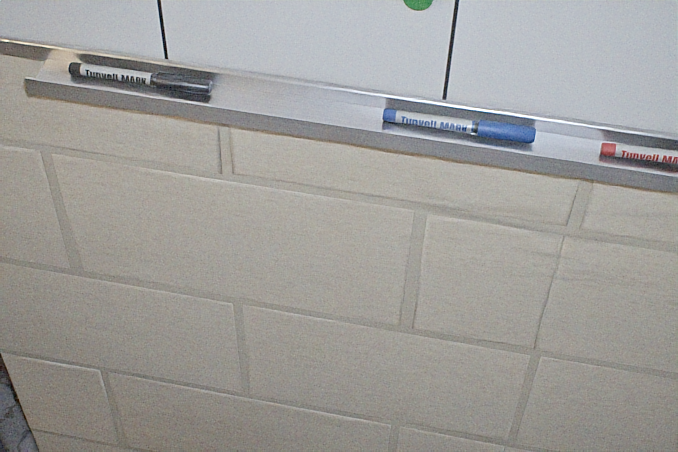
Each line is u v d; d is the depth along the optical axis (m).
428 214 1.044
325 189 1.047
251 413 1.402
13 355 1.418
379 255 1.105
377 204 1.049
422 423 1.337
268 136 1.005
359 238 1.091
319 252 1.121
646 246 1.016
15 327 1.361
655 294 1.063
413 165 0.995
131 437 1.522
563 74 0.864
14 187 1.143
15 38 0.956
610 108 0.881
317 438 1.416
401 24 0.859
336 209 1.065
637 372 1.168
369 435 1.383
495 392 1.252
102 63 0.952
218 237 1.137
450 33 0.856
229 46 0.914
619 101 0.873
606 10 0.810
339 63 0.903
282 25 0.885
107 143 1.058
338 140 0.899
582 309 1.104
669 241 1.002
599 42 0.834
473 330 1.168
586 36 0.832
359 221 1.071
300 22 0.879
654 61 0.836
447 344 1.199
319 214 1.075
